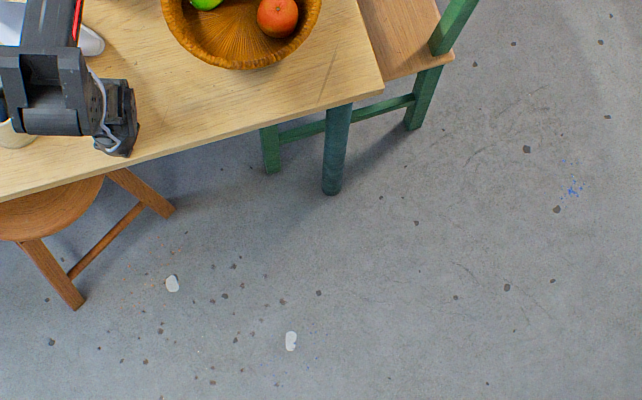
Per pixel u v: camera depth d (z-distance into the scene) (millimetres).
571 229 2233
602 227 2236
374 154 2259
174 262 2195
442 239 2221
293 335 2168
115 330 2160
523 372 2163
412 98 2079
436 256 2213
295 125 2269
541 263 2215
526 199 2246
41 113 1099
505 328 2182
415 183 2247
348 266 2203
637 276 2214
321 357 2159
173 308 2174
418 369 2158
